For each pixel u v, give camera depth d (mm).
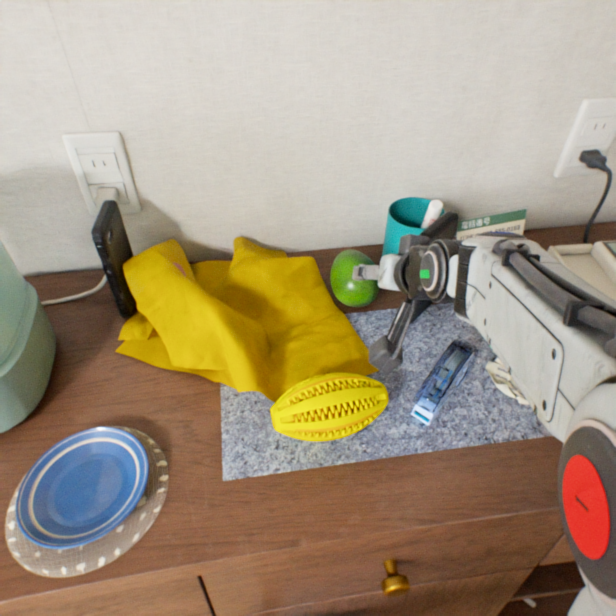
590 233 835
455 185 775
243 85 624
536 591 813
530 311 219
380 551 532
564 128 738
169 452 540
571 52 664
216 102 633
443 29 618
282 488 511
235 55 600
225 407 581
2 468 528
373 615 683
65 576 453
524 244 291
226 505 499
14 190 672
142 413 576
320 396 512
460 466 531
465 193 788
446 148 729
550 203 829
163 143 658
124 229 667
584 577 138
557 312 201
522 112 710
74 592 454
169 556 465
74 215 709
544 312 206
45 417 573
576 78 690
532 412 579
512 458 538
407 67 642
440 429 562
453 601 694
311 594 589
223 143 671
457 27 619
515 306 236
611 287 699
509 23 627
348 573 562
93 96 607
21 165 651
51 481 505
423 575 604
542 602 1051
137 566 459
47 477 505
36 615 493
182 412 577
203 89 620
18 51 566
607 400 130
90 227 726
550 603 1050
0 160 643
